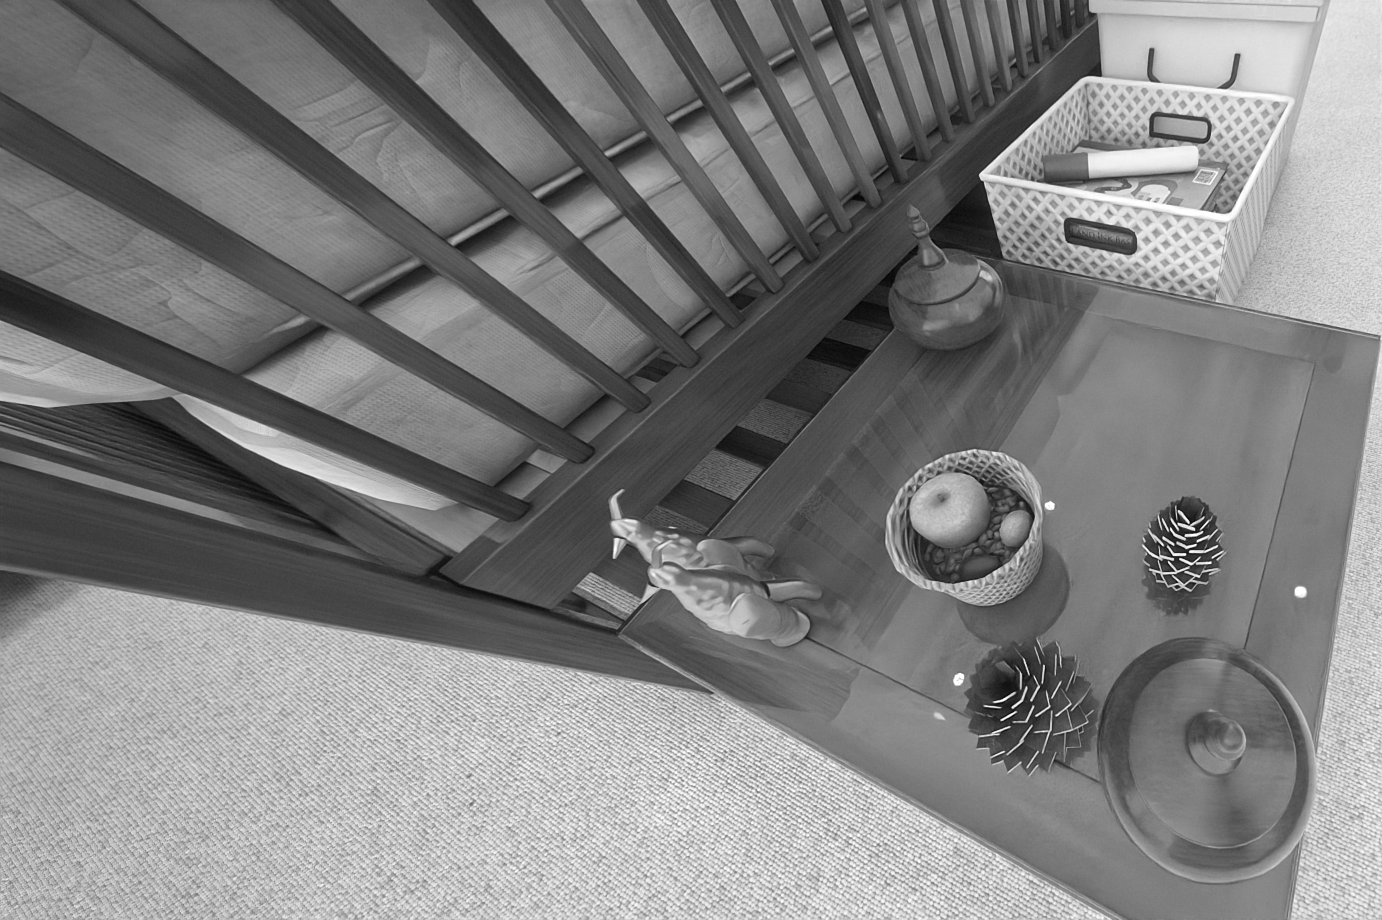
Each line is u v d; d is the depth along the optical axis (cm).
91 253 24.3
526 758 56.4
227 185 26.8
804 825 51.1
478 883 50.2
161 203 23.0
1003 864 48.3
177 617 69.5
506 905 49.1
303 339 32.5
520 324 35.1
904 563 36.0
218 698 62.6
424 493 36.1
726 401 49.7
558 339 37.2
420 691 61.4
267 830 54.1
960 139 69.8
